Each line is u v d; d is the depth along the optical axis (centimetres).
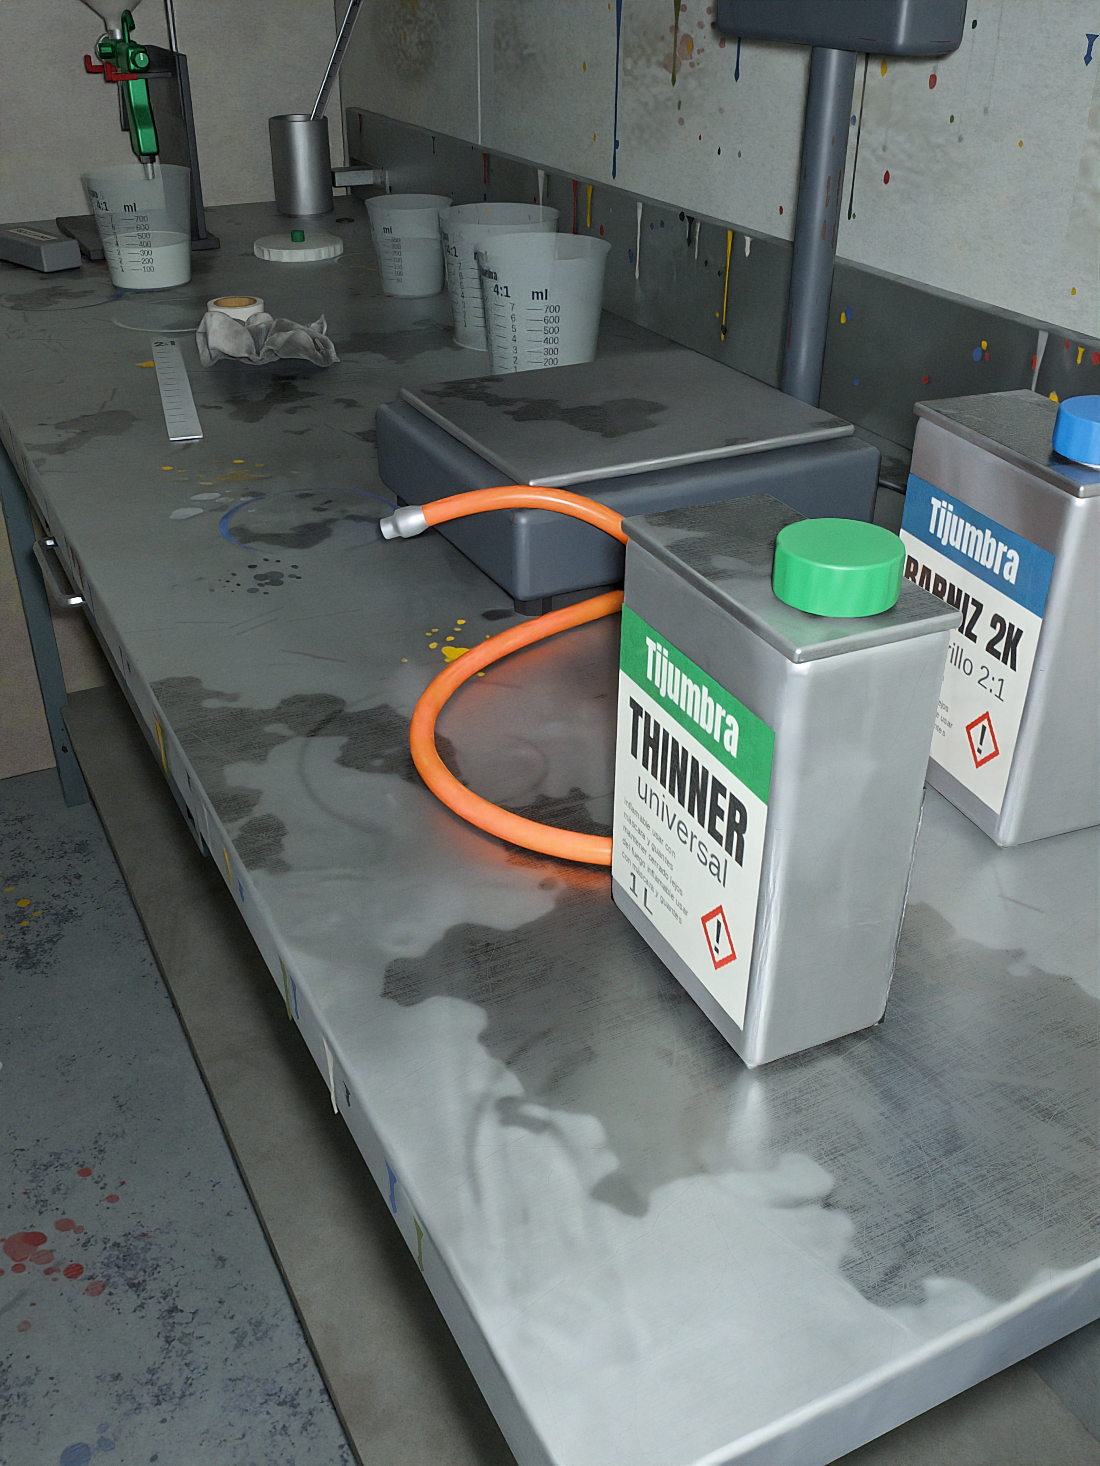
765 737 42.0
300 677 73.7
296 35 195.9
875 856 45.3
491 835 61.1
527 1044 49.8
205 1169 158.6
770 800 42.7
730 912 46.6
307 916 56.1
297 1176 134.5
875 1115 46.8
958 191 97.5
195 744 67.7
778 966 46.0
